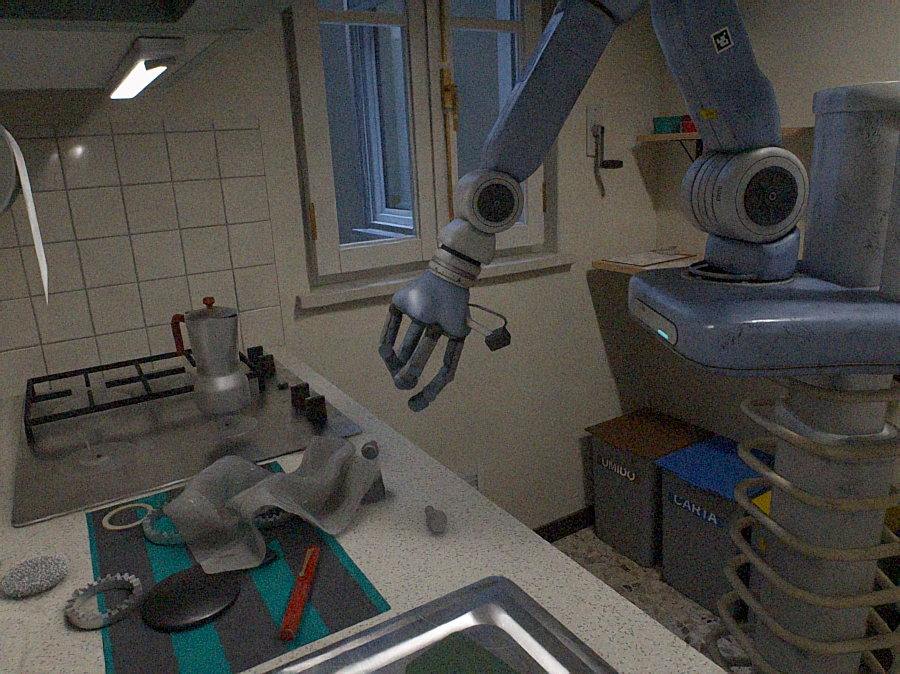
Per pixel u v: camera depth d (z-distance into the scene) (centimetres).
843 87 77.0
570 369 213.2
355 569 71.4
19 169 48.6
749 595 98.7
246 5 39.4
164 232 141.5
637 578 203.6
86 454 100.8
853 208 77.6
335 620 63.7
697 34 71.7
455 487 87.9
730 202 75.9
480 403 196.9
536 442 212.3
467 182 74.0
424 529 78.5
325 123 157.6
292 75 155.2
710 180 79.2
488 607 64.1
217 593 66.9
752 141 75.5
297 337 162.6
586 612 63.0
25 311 131.1
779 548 97.2
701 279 82.4
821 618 90.7
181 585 68.3
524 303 197.4
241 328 154.7
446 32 168.6
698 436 205.7
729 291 77.0
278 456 99.5
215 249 147.7
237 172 146.6
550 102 71.6
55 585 71.1
